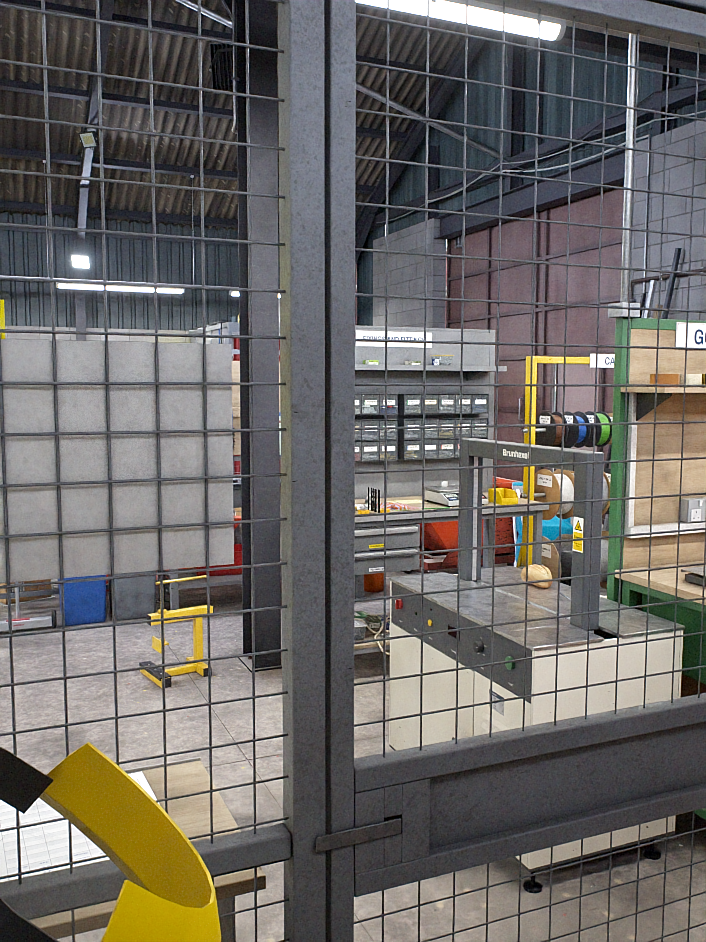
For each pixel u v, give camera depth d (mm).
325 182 934
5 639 5295
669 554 3258
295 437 931
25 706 4198
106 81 10931
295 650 955
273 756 3642
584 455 2702
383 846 1024
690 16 1091
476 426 1035
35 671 4708
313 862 988
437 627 3106
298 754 968
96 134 10977
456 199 12092
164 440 899
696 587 2881
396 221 13831
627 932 2477
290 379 925
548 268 10342
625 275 3063
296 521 941
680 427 3221
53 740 3799
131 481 883
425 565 6654
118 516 887
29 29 9963
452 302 12488
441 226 12240
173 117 11679
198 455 915
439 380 5218
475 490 3384
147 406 888
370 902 2617
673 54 5627
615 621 2828
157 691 4408
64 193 12801
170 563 913
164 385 893
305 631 957
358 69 11443
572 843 2678
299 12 889
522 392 10940
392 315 13573
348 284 939
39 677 4612
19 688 4445
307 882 988
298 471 936
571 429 5288
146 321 14021
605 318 9426
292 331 919
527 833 1109
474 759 1065
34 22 9913
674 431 3211
